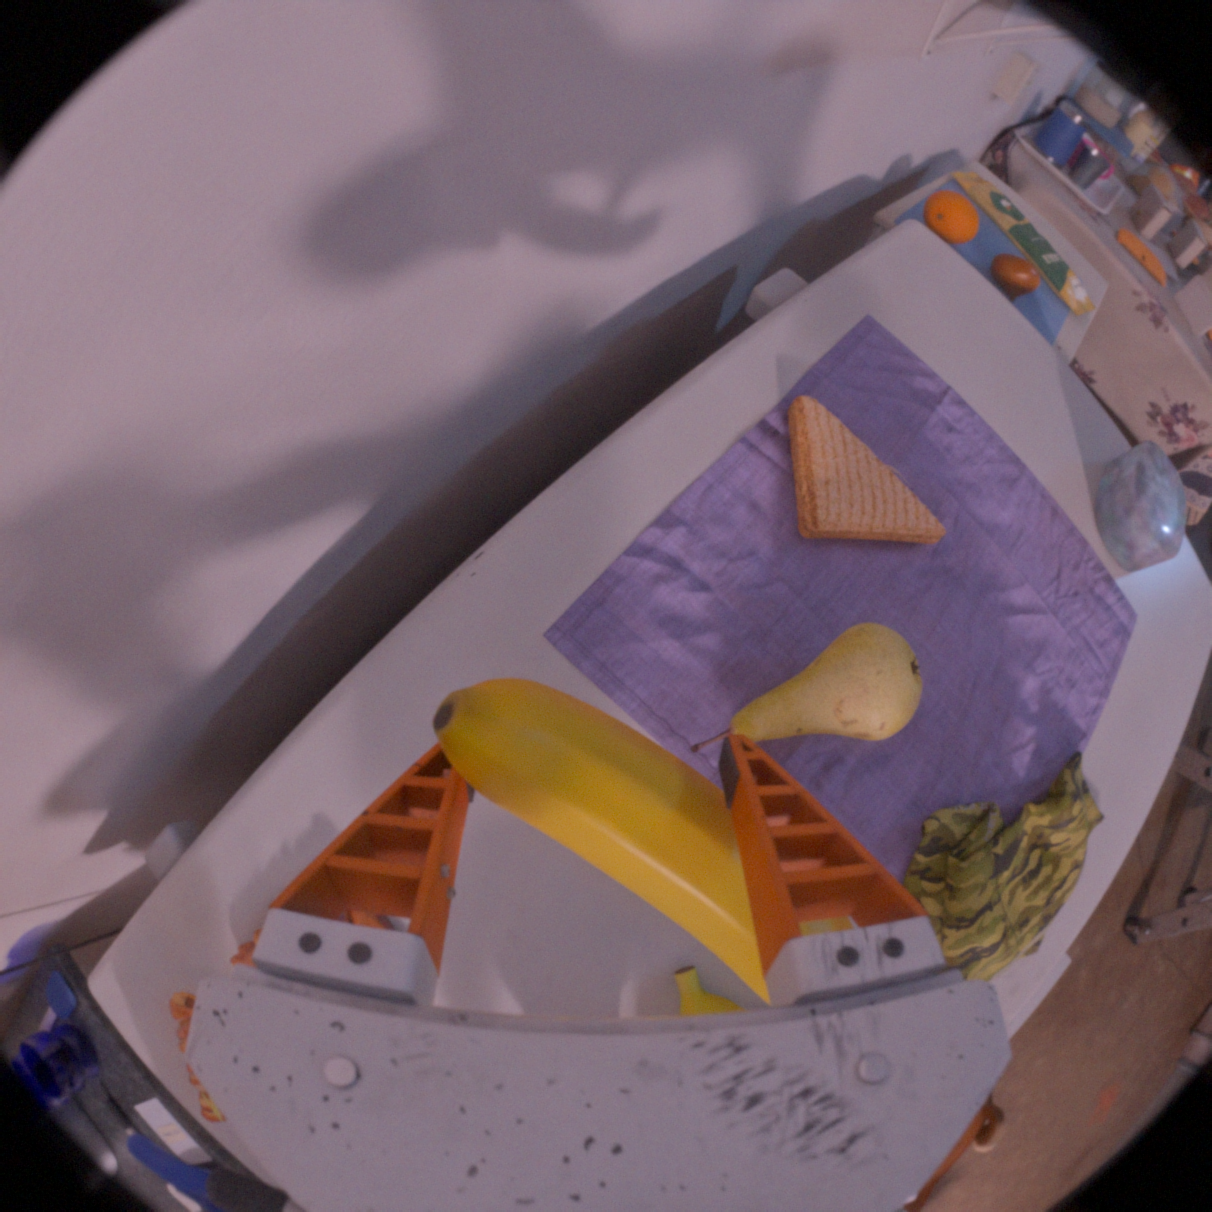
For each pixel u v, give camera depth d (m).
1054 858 0.317
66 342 0.129
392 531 0.485
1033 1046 1.082
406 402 0.358
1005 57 0.380
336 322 0.253
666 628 0.355
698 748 0.315
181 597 0.308
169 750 0.414
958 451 0.385
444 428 0.421
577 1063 0.067
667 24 0.191
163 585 0.284
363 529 0.443
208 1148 0.313
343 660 0.610
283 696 0.547
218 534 0.300
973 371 0.401
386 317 0.279
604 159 0.280
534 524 0.366
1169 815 1.215
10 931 0.284
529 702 0.116
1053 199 0.629
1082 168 0.613
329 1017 0.067
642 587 0.359
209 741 0.472
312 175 0.166
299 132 0.142
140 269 0.137
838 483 0.354
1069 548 0.375
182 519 0.264
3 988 0.294
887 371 0.394
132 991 0.291
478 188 0.241
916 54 0.315
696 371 0.392
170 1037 0.286
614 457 0.375
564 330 0.431
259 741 0.574
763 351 0.394
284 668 0.505
